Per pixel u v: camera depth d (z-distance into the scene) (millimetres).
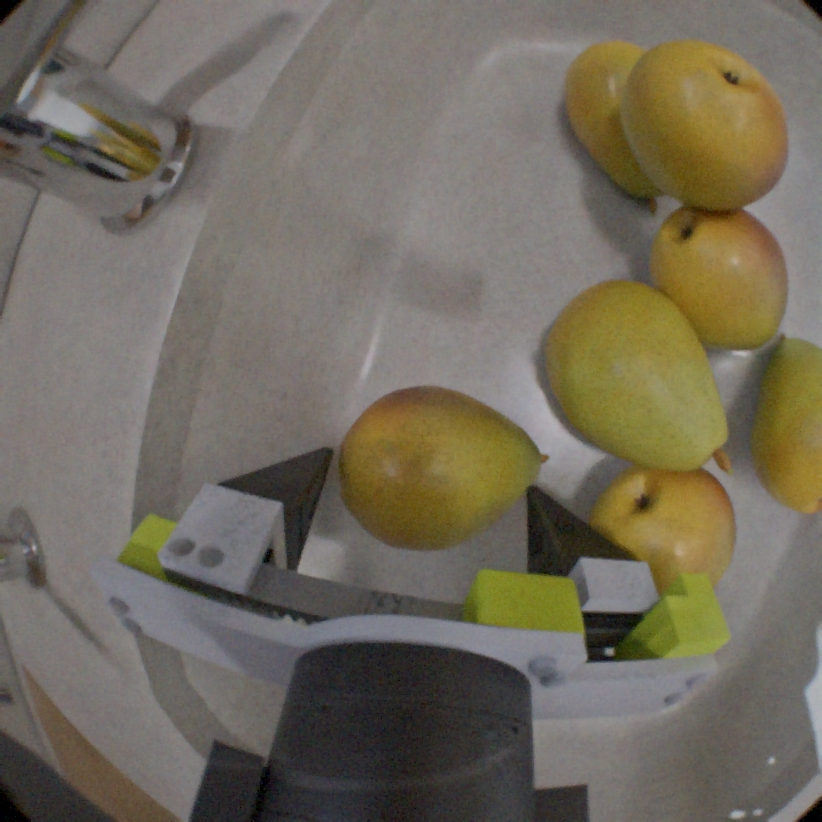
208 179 107
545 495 159
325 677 64
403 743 50
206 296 123
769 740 97
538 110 197
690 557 117
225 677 154
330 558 223
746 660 151
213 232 115
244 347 148
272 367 167
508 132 201
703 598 86
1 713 136
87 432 119
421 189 209
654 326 129
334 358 206
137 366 112
